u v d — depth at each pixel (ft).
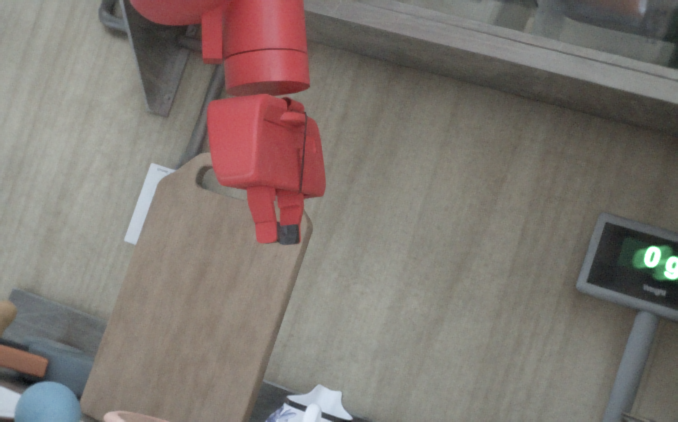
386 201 5.367
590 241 4.763
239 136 3.265
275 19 3.489
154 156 5.749
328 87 5.543
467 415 5.100
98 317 5.692
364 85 5.492
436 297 5.226
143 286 4.612
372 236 5.359
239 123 3.273
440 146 5.336
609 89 4.642
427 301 5.235
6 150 6.000
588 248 4.759
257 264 4.369
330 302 5.365
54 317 5.694
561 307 5.060
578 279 4.750
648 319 4.645
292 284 4.306
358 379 5.267
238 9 3.502
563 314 5.052
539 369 5.043
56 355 4.960
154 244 4.633
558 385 5.009
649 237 4.682
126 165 5.786
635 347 4.641
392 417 5.194
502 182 5.226
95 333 5.616
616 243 4.718
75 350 5.261
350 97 5.503
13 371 5.160
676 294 4.611
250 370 4.278
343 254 5.385
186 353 4.437
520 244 5.156
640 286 4.660
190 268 4.519
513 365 5.078
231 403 4.286
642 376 4.916
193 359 4.414
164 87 5.755
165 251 4.598
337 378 5.296
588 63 4.321
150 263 4.622
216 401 4.320
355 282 5.346
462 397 5.119
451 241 5.248
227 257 4.444
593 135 5.143
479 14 5.387
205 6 3.361
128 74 5.867
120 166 5.794
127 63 5.879
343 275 5.368
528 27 5.309
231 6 3.517
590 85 4.679
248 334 4.318
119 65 5.891
